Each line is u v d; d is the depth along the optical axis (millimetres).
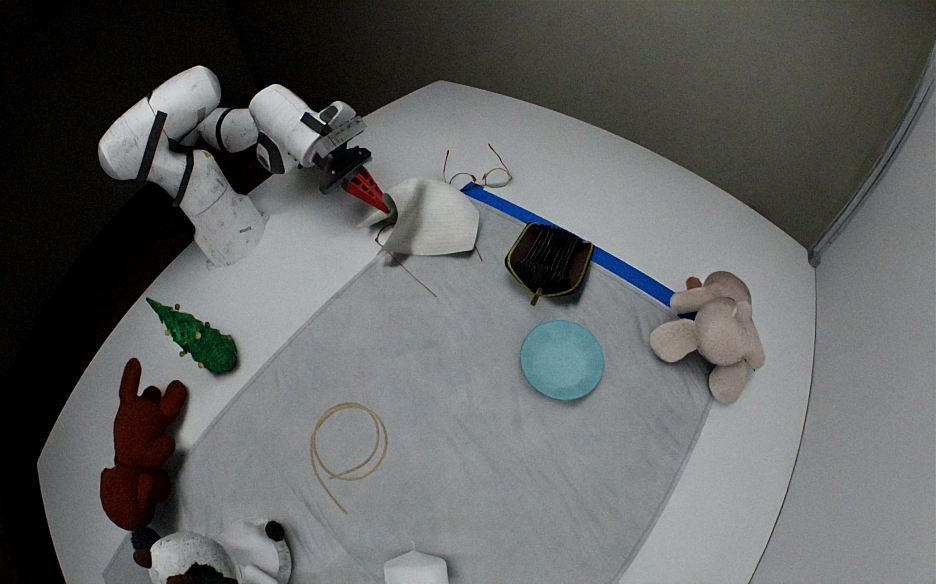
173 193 413
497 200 631
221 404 429
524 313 490
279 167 526
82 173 1582
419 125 811
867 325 285
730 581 265
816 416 340
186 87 317
